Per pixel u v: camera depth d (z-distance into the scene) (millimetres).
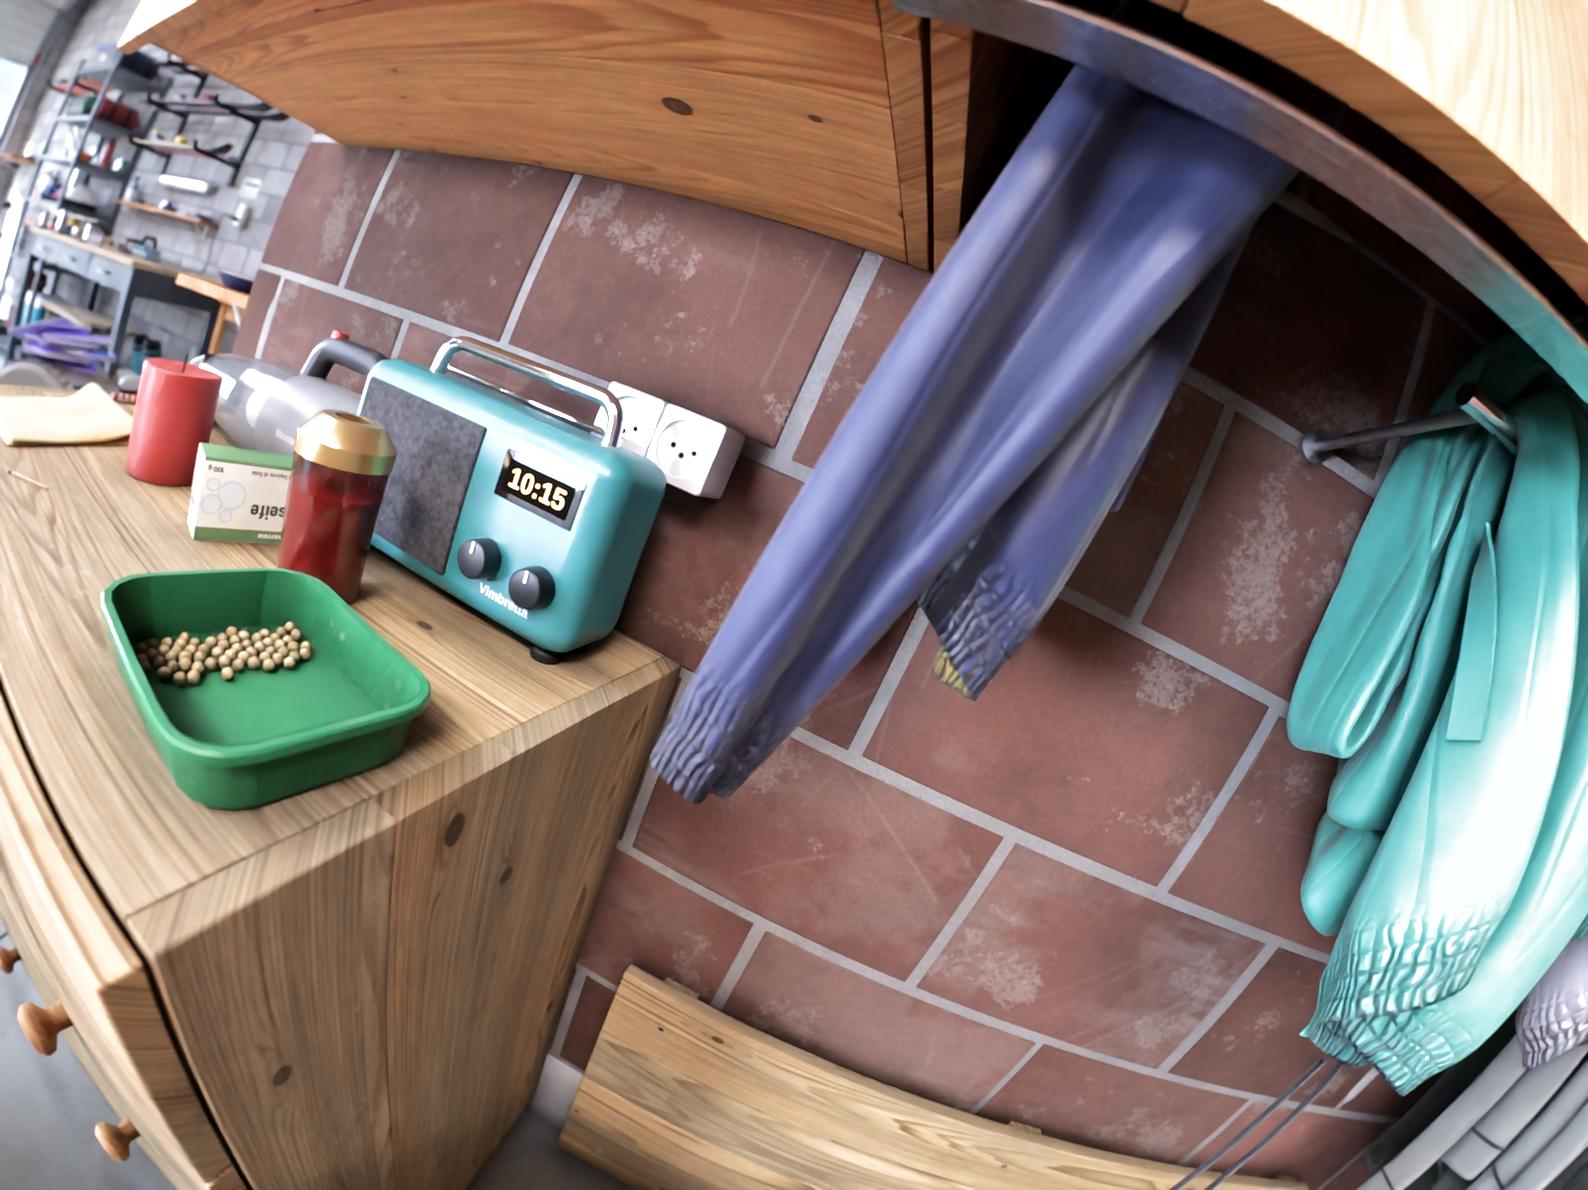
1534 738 146
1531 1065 162
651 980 513
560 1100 607
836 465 174
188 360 1946
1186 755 418
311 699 216
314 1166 169
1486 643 182
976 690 233
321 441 253
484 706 292
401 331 499
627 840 518
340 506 273
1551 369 177
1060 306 175
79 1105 225
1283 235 349
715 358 444
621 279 450
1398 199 105
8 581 133
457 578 354
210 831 133
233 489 279
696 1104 521
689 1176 548
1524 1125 192
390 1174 255
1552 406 164
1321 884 273
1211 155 144
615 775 431
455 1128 358
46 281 1582
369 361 392
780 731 216
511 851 302
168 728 124
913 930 477
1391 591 262
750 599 184
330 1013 172
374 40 245
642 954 535
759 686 190
